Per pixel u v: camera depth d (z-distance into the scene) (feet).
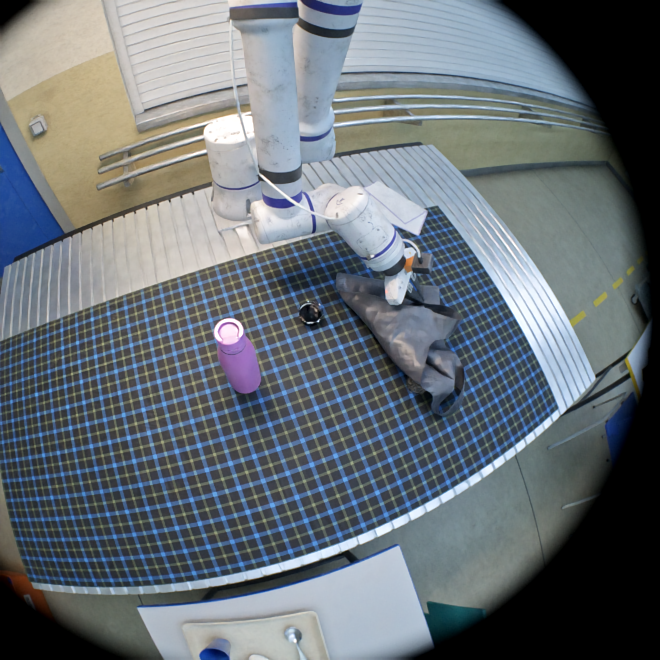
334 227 2.253
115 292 3.201
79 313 3.104
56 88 3.412
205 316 3.011
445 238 3.315
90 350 2.899
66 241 3.623
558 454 4.184
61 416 2.584
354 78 4.870
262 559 1.987
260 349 2.832
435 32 4.304
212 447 2.450
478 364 2.615
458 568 3.544
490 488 4.184
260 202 2.475
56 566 1.849
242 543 2.060
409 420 2.449
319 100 2.314
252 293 3.099
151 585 1.854
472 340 2.732
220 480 2.318
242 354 2.103
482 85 5.177
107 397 2.672
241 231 3.474
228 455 2.415
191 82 4.472
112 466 2.372
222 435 2.494
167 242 3.468
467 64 5.006
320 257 3.255
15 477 2.260
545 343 2.631
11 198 4.551
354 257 3.237
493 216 3.476
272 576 3.380
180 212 3.676
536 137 6.931
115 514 2.165
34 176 4.405
